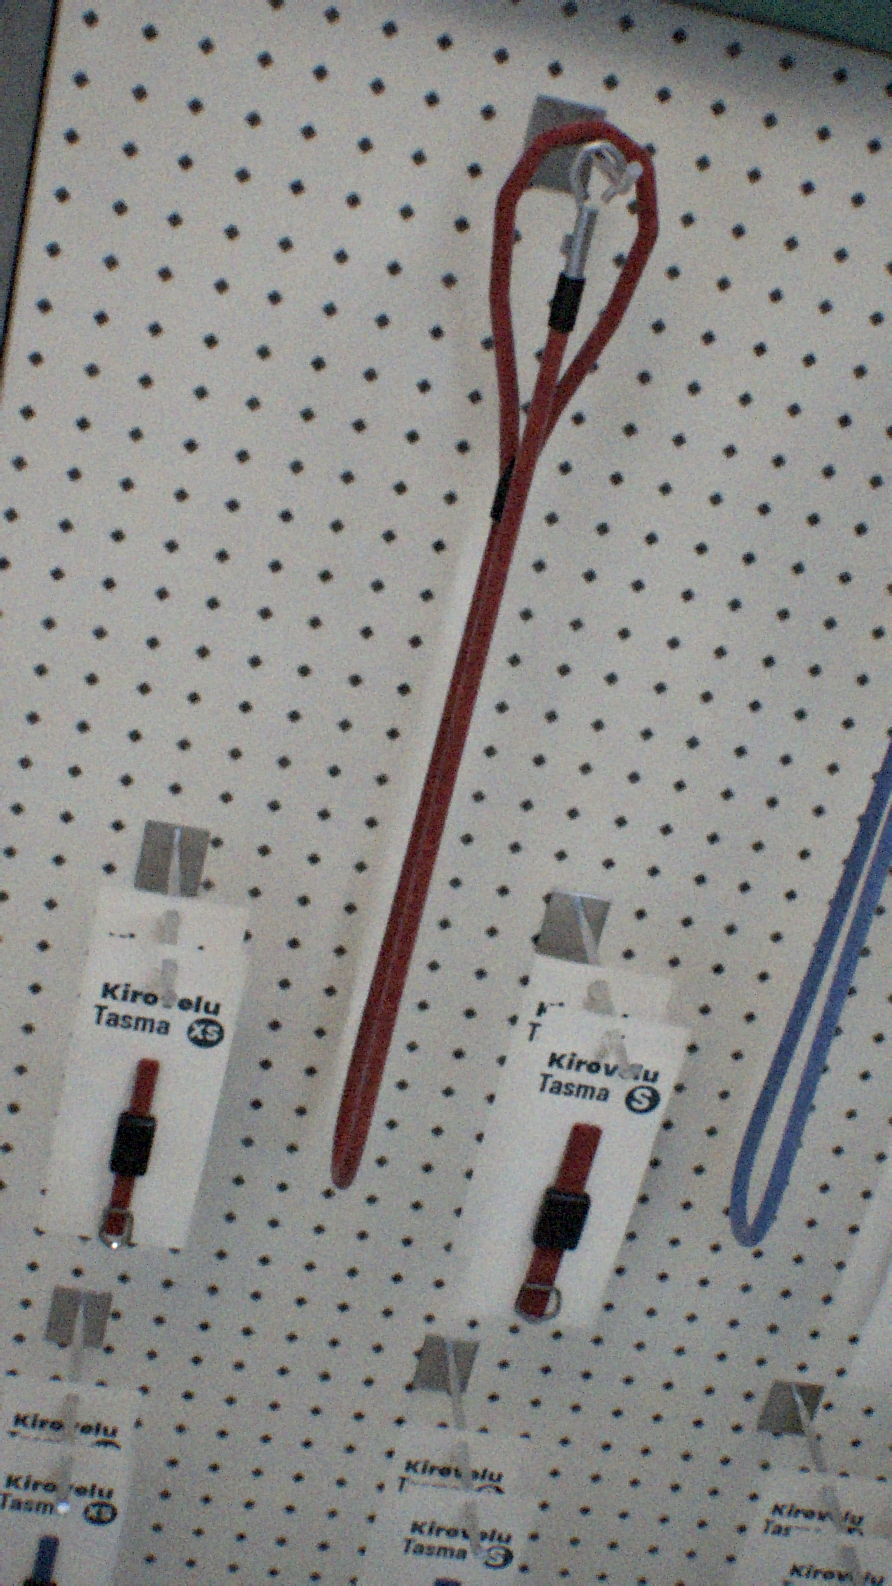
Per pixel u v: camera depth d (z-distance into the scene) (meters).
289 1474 1.297
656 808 1.132
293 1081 1.181
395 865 1.131
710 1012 1.188
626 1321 1.272
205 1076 1.029
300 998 1.160
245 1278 1.233
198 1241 1.219
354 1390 1.275
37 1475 1.119
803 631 1.097
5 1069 1.161
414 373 1.023
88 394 1.012
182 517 1.041
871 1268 1.175
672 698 1.106
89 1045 1.015
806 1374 1.302
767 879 1.156
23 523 1.035
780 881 1.157
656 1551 1.350
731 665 1.101
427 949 1.154
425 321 1.013
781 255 1.016
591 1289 1.106
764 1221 1.102
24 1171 1.189
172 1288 1.231
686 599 1.084
